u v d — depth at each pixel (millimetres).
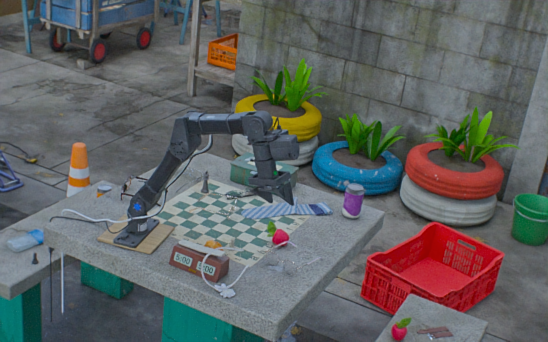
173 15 7926
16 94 5354
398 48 4669
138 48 6710
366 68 4811
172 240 2392
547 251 4168
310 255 2410
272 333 2086
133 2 6524
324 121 5078
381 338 2544
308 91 4769
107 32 6225
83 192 3231
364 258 3864
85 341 3016
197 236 2432
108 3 6034
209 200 2668
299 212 2654
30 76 5724
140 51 6635
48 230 2373
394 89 4770
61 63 6086
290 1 4901
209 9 8358
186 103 5597
